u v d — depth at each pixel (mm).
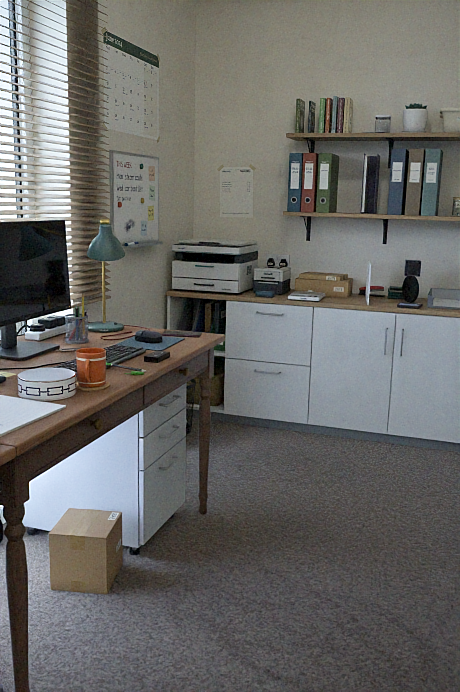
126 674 1858
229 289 3812
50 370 1870
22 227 2231
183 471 2737
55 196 2761
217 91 4080
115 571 2318
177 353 2353
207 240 3972
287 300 3682
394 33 3720
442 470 3344
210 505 2895
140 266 3631
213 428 3866
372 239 3962
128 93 3337
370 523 2771
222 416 3986
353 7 3759
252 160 4093
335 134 3684
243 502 2933
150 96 3564
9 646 1960
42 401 1768
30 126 2903
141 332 2506
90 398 1805
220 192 4191
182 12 3849
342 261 4040
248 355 3813
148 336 2486
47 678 1834
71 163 2917
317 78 3888
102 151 3152
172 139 3874
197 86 4112
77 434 1764
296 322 3691
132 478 2388
